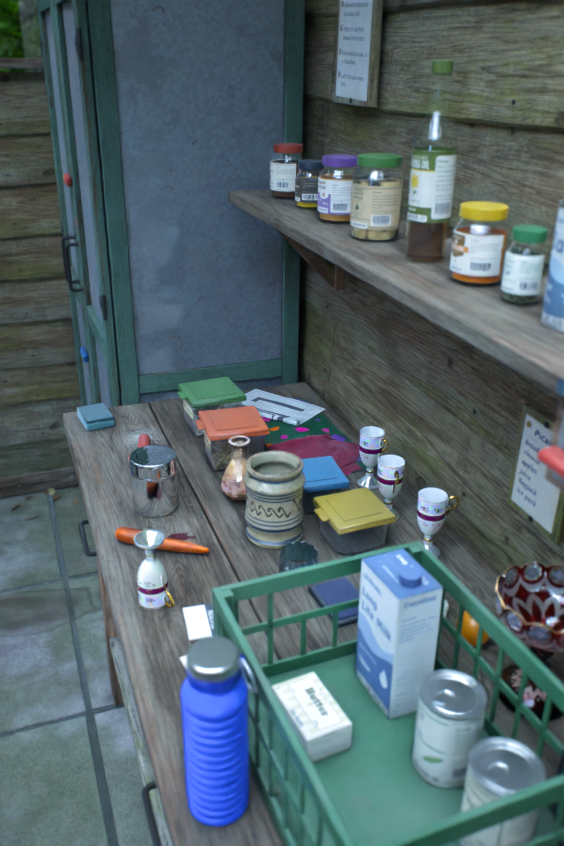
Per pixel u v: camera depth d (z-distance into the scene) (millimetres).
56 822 1841
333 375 1931
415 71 1383
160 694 1050
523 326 889
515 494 1220
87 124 1668
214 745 815
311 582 1030
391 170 1513
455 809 884
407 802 892
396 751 958
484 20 1187
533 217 1136
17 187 2748
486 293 1009
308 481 1436
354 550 1357
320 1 1702
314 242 1296
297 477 1325
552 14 1049
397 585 947
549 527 1151
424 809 884
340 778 922
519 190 1160
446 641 1149
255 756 909
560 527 1130
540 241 929
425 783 916
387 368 1662
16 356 2982
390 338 1617
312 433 1766
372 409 1745
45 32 2344
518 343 836
